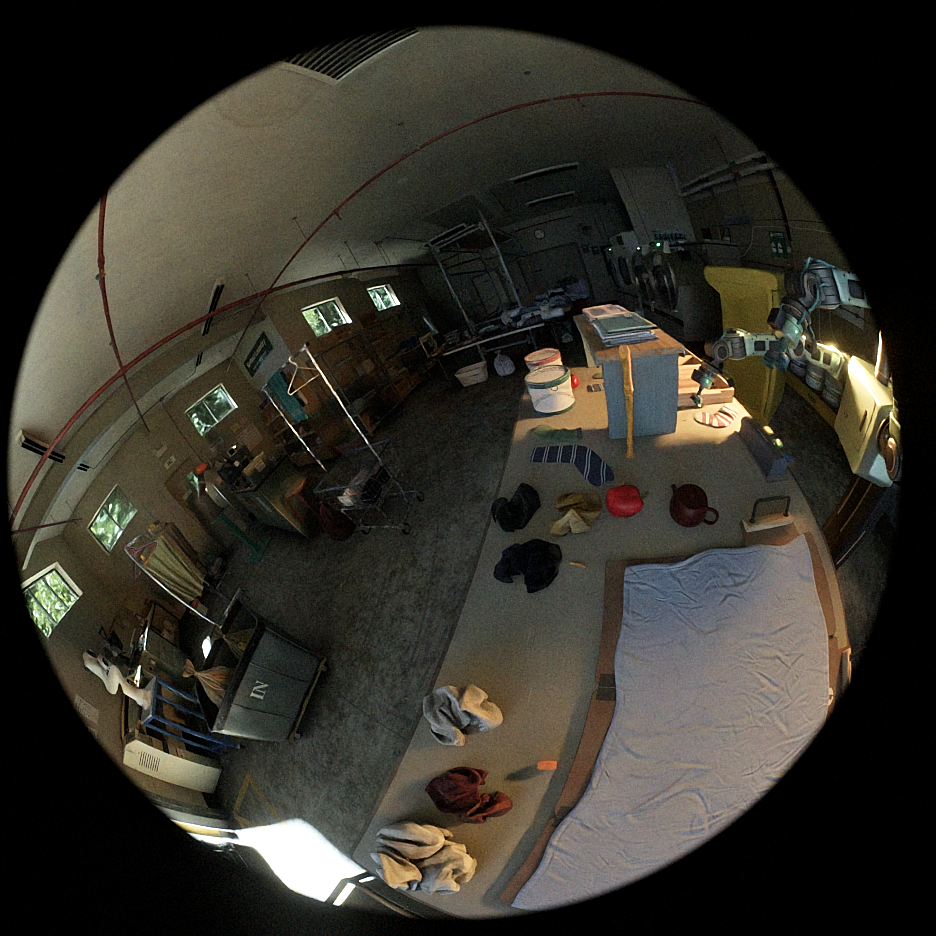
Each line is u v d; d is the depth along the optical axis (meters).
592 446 0.704
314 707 1.040
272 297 2.918
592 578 0.429
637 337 0.494
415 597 1.547
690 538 0.363
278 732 0.708
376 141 0.746
